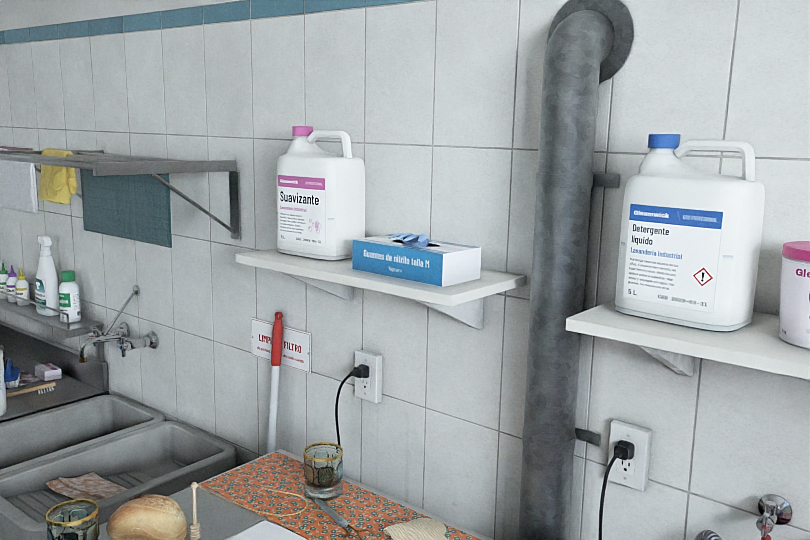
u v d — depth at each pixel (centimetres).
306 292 192.0
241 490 159.6
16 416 239.5
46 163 189.0
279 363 198.5
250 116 196.5
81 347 230.6
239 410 216.8
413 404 173.6
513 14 143.6
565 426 138.9
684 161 126.9
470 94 152.2
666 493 137.0
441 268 135.6
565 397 137.6
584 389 144.6
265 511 151.2
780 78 116.2
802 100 114.7
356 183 161.3
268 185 195.6
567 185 129.8
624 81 131.6
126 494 190.0
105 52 236.1
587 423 145.4
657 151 115.7
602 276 139.1
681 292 111.1
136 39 224.5
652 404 136.3
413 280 140.5
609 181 135.3
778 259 119.8
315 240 160.2
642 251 114.5
